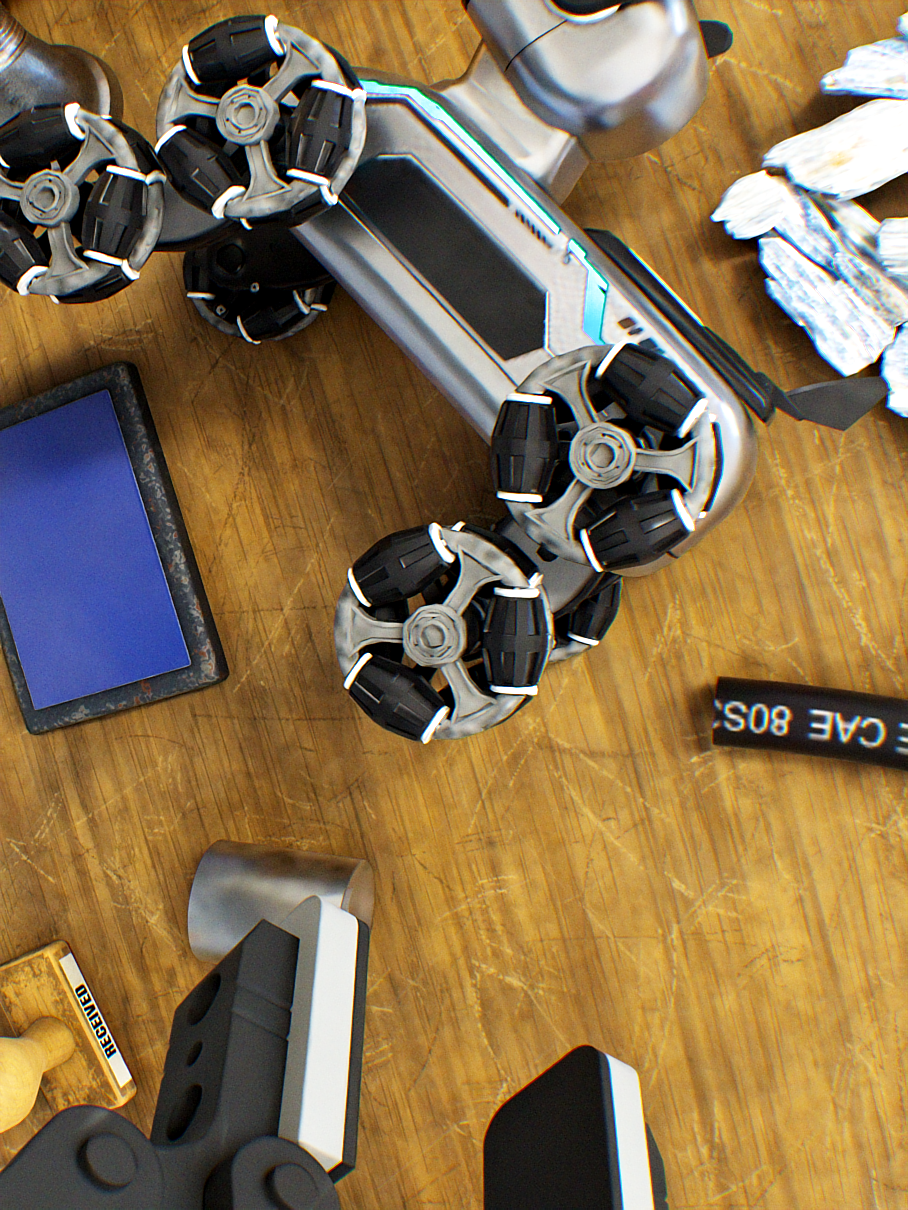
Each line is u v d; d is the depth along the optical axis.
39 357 0.500
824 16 0.381
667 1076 0.425
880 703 0.376
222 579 0.477
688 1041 0.421
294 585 0.467
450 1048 0.455
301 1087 0.139
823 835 0.400
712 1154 0.420
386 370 0.448
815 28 0.382
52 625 0.489
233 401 0.471
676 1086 0.424
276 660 0.471
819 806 0.400
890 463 0.385
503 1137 0.175
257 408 0.467
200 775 0.486
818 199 0.378
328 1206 0.127
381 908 0.462
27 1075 0.454
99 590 0.481
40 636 0.491
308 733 0.468
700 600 0.412
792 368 0.395
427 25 0.432
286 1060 0.146
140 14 0.473
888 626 0.388
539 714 0.435
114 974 0.506
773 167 0.392
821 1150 0.405
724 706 0.392
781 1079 0.409
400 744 0.455
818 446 0.394
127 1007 0.505
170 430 0.481
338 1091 0.140
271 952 0.157
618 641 0.423
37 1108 0.525
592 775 0.430
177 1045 0.156
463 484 0.440
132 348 0.484
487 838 0.445
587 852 0.432
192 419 0.477
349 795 0.464
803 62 0.385
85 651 0.485
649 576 0.418
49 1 0.487
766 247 0.379
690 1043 0.421
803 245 0.378
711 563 0.410
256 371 0.466
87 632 0.484
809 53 0.384
